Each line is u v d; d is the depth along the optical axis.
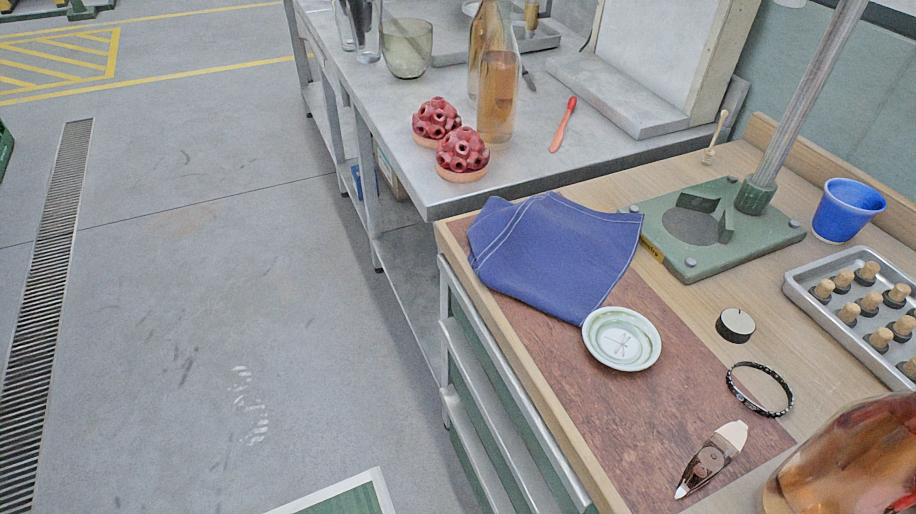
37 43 3.375
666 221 0.792
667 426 0.562
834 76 0.869
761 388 0.602
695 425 0.563
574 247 0.755
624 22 1.129
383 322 1.728
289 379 1.556
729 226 0.742
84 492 1.290
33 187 2.217
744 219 0.803
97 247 1.952
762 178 0.776
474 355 0.891
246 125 2.650
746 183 0.794
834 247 0.793
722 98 1.037
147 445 1.388
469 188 0.877
